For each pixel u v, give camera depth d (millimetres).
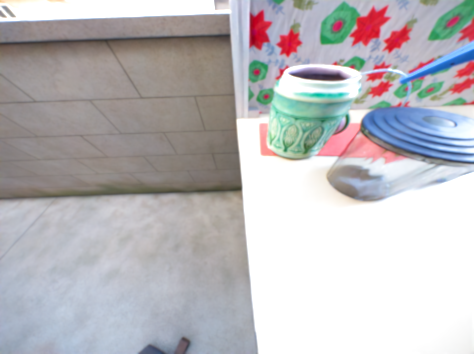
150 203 1300
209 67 507
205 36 438
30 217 1238
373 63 464
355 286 226
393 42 420
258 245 268
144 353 674
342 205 318
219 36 439
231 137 793
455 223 286
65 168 992
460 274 233
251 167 401
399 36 409
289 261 250
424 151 184
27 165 951
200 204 1281
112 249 1054
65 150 841
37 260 1018
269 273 240
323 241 270
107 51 461
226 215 1206
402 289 222
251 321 793
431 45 430
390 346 185
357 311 207
